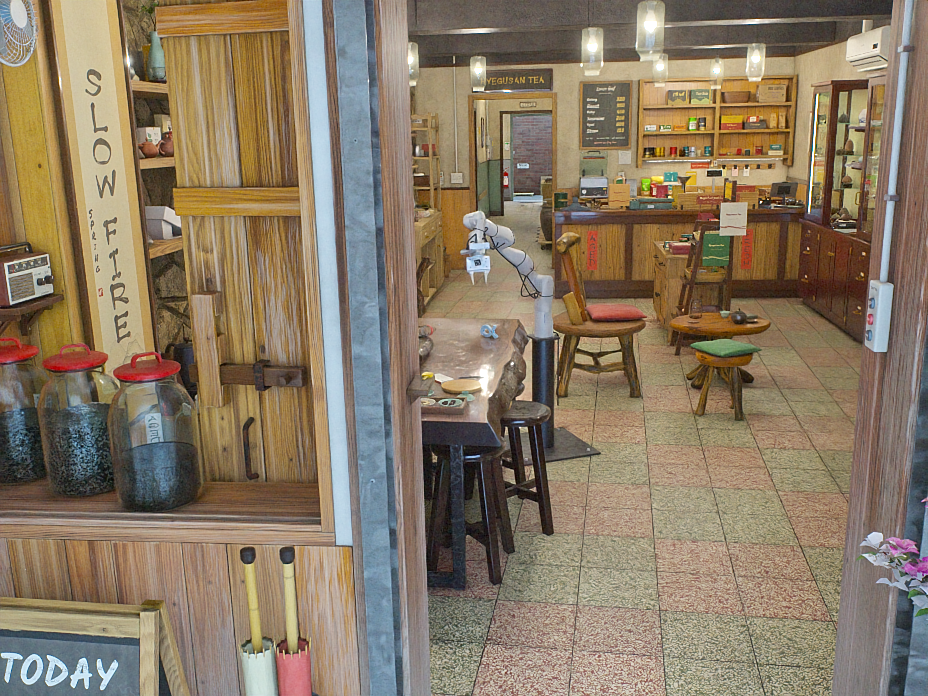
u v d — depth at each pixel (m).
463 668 2.940
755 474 4.516
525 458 4.744
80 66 2.697
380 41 1.758
